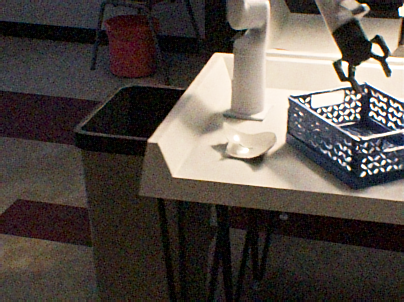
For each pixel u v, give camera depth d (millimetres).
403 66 2870
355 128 2613
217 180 2333
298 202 2292
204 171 2382
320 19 3643
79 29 6209
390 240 3790
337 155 2323
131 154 2803
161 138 2374
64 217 3986
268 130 2626
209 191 2341
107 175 2876
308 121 2423
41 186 4261
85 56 5983
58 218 3978
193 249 3095
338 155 2318
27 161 4512
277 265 3615
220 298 3406
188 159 2450
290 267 3601
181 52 6050
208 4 4843
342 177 2316
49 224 3930
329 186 2299
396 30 3499
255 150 2489
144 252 2959
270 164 2418
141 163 2824
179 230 2614
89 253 3708
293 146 2515
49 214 4012
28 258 3677
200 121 2636
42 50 6099
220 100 2832
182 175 2361
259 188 2306
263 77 2691
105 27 5660
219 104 2810
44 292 3453
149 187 2378
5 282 3519
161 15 6005
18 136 4794
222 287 3473
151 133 3263
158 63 5850
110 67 5671
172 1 5681
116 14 6095
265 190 2303
